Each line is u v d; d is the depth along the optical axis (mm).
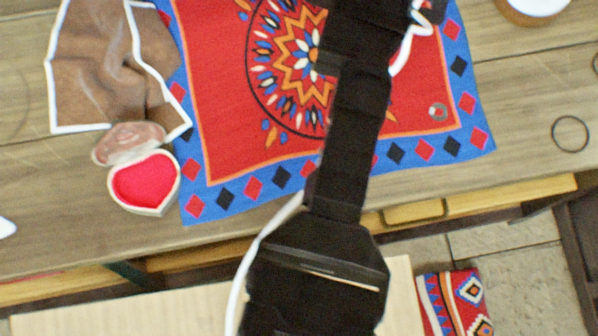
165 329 888
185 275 1638
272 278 539
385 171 943
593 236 1597
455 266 1794
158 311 892
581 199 1619
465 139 959
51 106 939
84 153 930
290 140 947
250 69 966
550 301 1782
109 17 950
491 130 965
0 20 966
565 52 996
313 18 987
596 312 1651
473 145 957
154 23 951
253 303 517
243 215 922
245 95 958
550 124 971
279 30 981
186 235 913
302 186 933
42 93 945
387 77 624
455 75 978
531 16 969
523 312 1773
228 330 692
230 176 932
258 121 951
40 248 900
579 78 988
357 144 599
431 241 1801
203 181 928
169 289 1731
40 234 904
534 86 982
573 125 972
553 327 1768
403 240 1682
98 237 907
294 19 986
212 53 969
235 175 932
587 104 980
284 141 946
